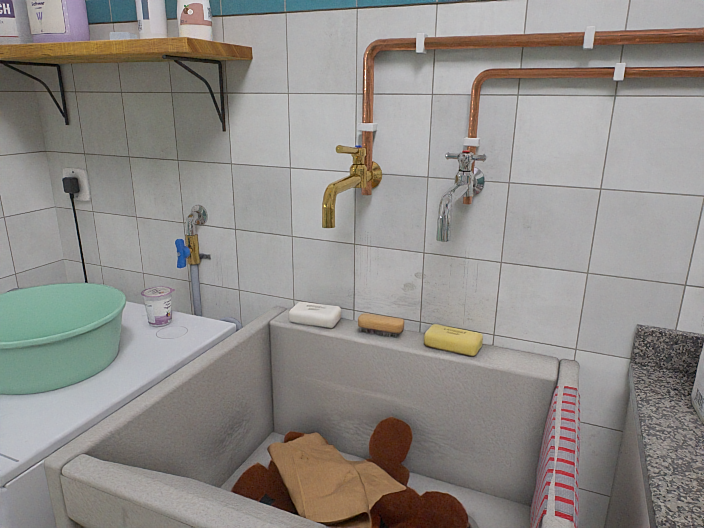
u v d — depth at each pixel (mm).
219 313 1298
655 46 796
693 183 826
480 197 964
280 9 1013
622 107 835
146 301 1147
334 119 1035
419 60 939
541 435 951
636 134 838
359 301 1129
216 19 1077
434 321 1071
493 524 957
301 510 909
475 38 871
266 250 1189
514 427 968
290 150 1093
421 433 1053
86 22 1103
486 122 924
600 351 956
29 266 1382
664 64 798
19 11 1139
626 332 928
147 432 830
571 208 907
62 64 1276
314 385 1127
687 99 799
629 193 865
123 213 1333
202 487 794
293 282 1184
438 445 1045
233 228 1208
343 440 1138
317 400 1136
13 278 1346
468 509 991
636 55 809
